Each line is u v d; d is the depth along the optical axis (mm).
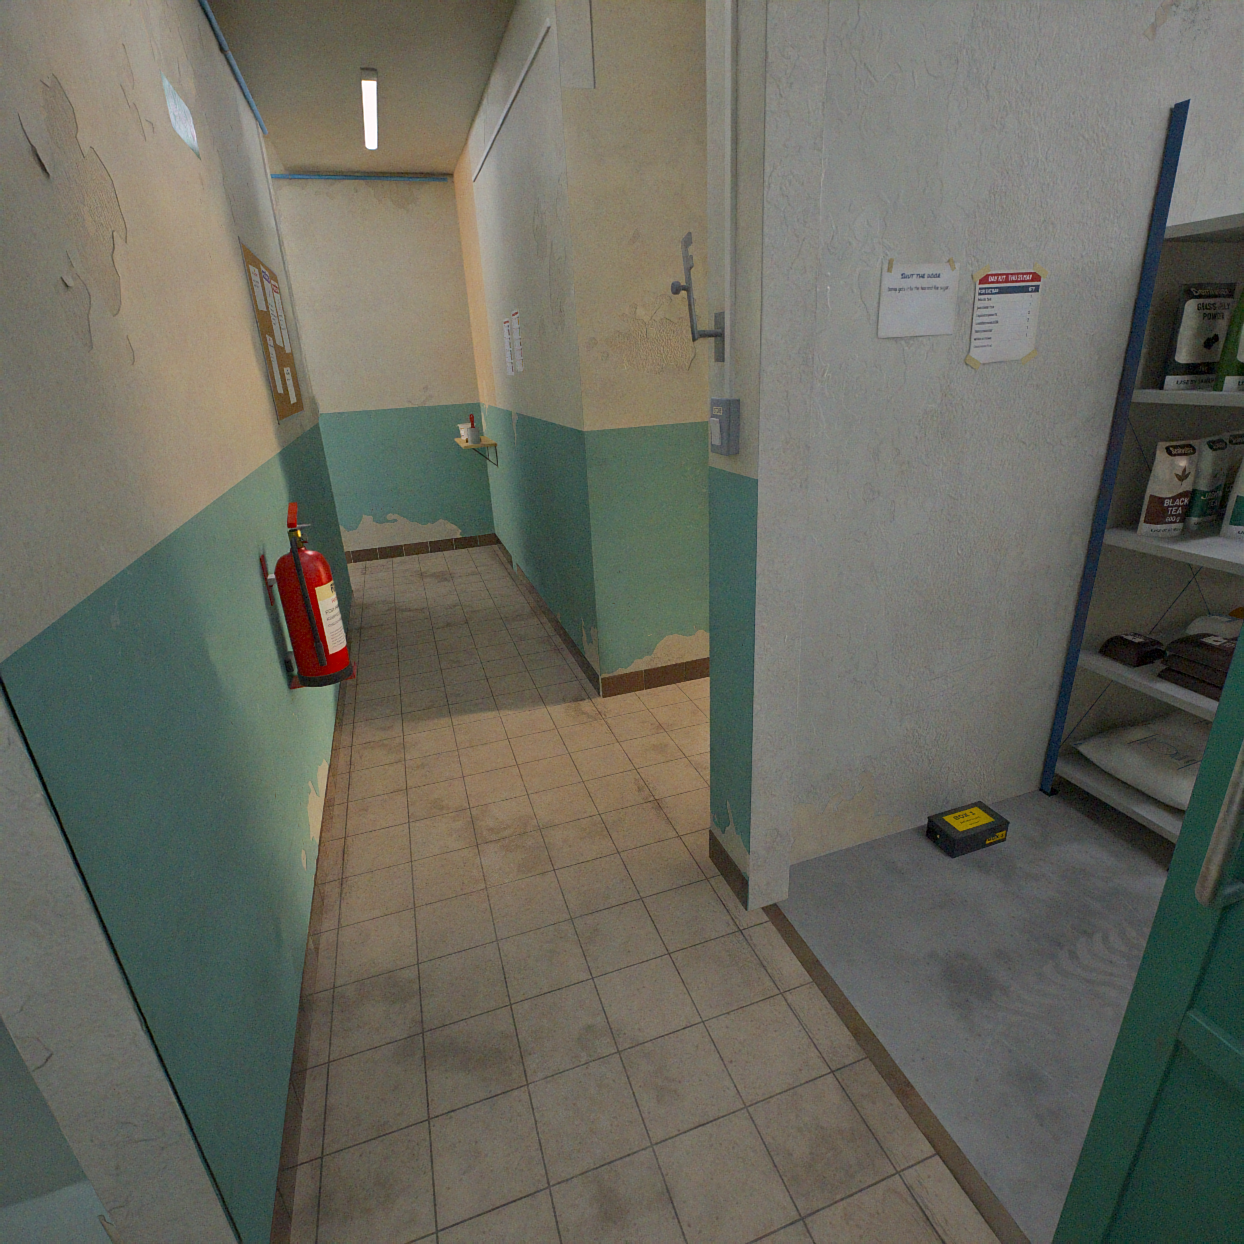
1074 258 1595
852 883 1867
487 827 2176
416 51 2871
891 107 1338
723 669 1695
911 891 1828
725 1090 1354
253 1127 1083
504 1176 1226
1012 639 1946
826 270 1405
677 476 2754
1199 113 1578
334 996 1605
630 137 2295
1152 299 1712
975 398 1632
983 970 1584
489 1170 1237
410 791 2384
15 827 677
